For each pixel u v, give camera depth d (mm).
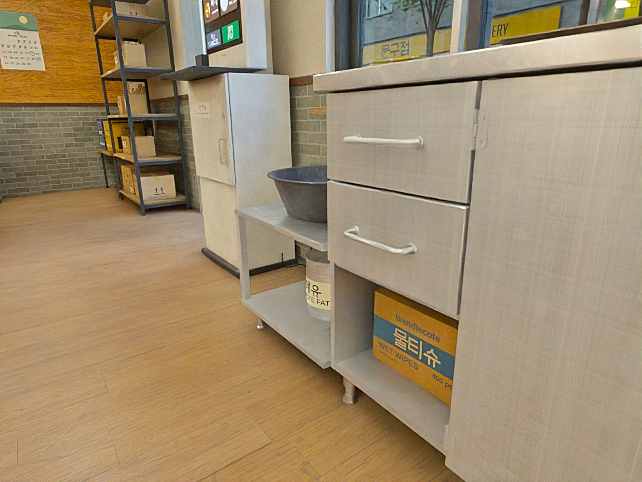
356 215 873
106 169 4738
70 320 1613
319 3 1716
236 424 1052
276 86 1884
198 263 2222
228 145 1833
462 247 669
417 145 698
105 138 4217
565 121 507
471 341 687
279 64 2050
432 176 690
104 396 1167
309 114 1919
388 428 1030
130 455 961
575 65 476
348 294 1067
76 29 4272
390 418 1064
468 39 1272
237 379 1232
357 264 901
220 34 1931
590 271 516
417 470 907
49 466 934
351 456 948
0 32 3927
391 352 1062
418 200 724
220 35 1933
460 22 1065
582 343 540
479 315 664
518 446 649
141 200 3296
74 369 1296
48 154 4380
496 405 669
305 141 1989
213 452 965
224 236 2121
